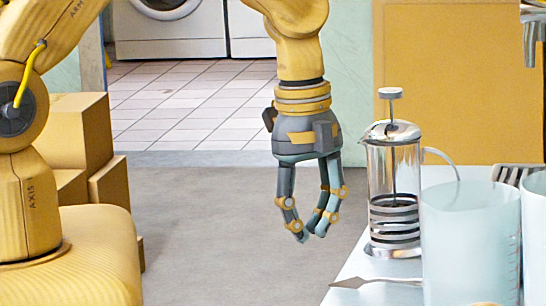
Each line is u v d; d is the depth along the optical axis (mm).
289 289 4574
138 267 1541
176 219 5308
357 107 5764
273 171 5837
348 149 5826
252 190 5603
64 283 1420
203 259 4879
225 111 6845
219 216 5315
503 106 5565
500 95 5560
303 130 1614
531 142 5567
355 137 5805
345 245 4943
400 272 1989
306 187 5605
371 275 1983
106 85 6712
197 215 5340
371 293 1920
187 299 4534
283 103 1614
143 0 7930
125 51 8074
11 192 1426
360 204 5368
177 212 5387
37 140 4401
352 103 5763
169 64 7967
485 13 5520
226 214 5333
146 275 4759
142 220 5318
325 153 1642
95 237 1534
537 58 5511
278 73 1614
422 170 2449
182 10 7889
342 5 5642
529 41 1989
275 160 5990
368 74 5713
